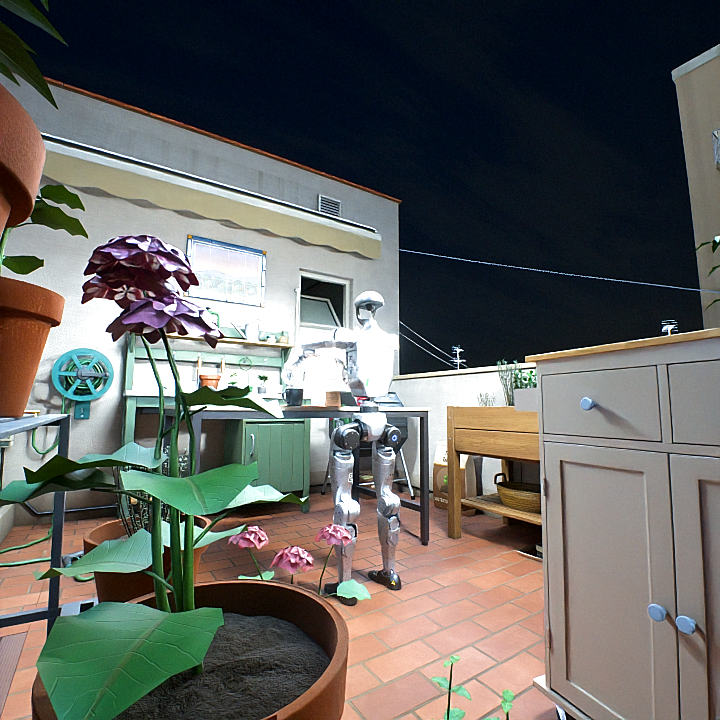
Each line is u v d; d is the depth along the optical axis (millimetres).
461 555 2116
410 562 2020
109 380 2664
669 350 765
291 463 2951
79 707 134
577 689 898
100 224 2896
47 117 2762
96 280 216
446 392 3354
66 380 2591
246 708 187
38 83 228
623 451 839
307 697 175
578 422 944
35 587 1656
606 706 836
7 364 384
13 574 1774
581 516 927
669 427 758
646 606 779
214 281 3308
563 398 987
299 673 218
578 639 912
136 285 216
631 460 822
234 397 257
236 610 288
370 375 1723
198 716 181
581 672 898
